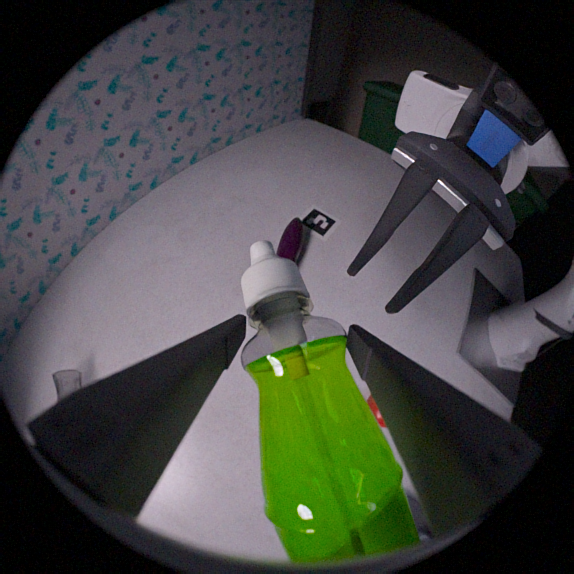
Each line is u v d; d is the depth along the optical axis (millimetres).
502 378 314
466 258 483
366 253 90
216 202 489
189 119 440
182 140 475
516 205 637
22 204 191
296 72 559
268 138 666
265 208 487
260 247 116
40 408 210
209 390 53
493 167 79
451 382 326
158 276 387
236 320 85
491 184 82
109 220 440
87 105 200
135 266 393
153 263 399
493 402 299
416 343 363
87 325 321
